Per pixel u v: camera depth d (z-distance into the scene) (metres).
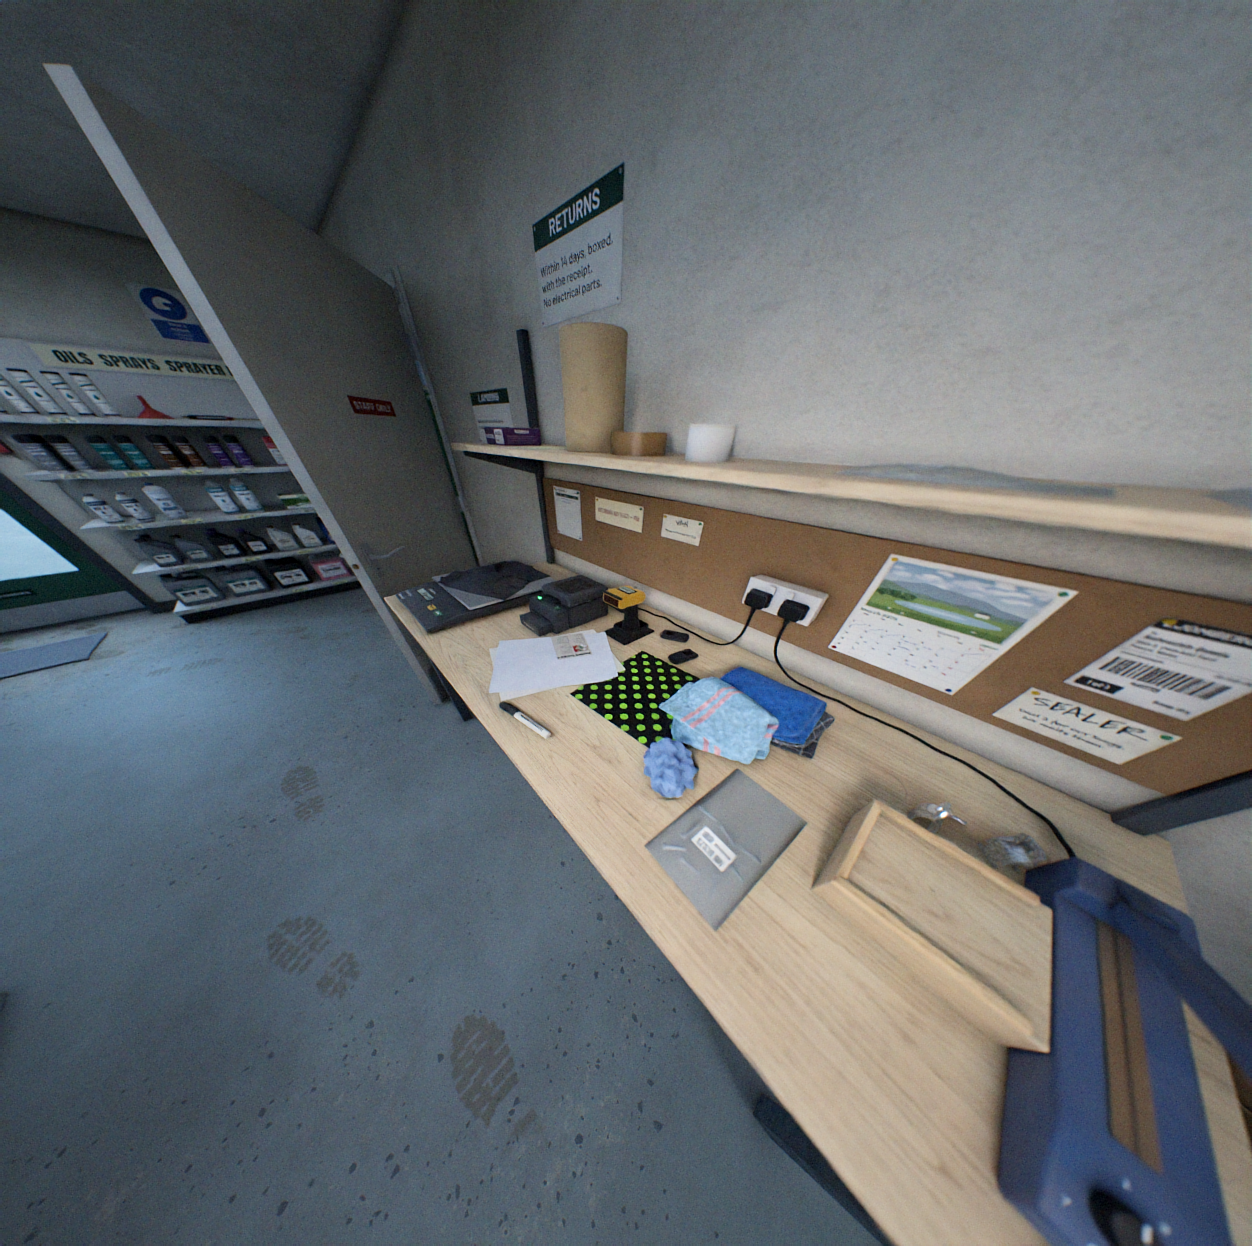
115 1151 0.633
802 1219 0.591
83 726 1.508
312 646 2.090
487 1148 0.643
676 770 0.509
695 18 0.437
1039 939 0.336
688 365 0.646
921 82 0.347
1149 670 0.405
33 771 1.311
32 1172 0.614
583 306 0.749
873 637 0.615
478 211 0.839
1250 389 0.302
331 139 1.066
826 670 0.735
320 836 1.126
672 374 0.676
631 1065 0.731
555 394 0.943
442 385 1.398
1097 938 0.338
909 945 0.331
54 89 0.926
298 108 0.965
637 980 0.845
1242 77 0.254
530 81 0.614
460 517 1.870
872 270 0.428
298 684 1.782
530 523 1.404
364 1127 0.660
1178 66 0.267
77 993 0.806
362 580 1.149
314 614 2.444
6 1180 0.607
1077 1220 0.218
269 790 1.263
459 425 1.455
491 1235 0.574
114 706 1.618
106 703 1.634
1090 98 0.294
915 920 0.347
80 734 1.470
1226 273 0.288
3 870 1.022
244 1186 0.607
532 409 1.017
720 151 0.477
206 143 1.093
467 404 1.322
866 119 0.380
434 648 0.845
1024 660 0.483
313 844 1.104
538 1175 0.621
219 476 2.234
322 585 2.649
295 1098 0.687
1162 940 0.294
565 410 0.653
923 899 0.363
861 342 0.464
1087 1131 0.241
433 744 1.462
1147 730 0.429
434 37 0.709
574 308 0.768
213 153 1.133
